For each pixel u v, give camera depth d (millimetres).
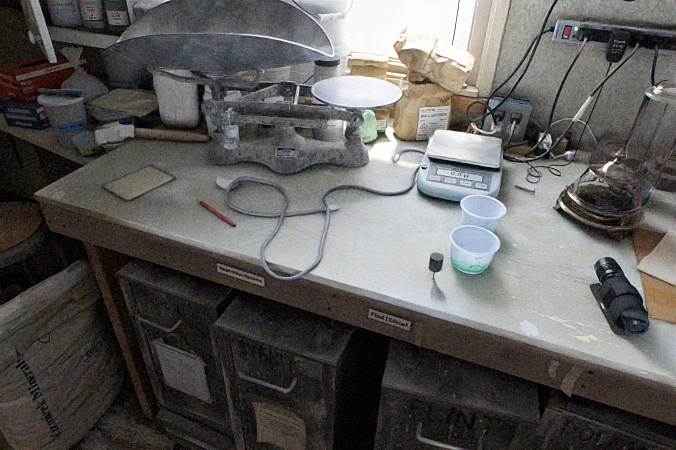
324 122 1119
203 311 1071
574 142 1391
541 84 1341
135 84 1625
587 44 1217
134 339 1442
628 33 1147
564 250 992
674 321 826
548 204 1140
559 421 881
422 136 1397
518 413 841
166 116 1390
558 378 824
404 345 960
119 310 1348
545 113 1378
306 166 1239
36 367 1326
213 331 1086
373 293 873
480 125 1407
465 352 872
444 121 1385
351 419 1272
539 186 1210
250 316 1011
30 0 1168
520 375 853
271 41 977
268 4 1188
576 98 1327
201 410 1335
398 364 921
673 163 1212
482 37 1360
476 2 1324
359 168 1258
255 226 1026
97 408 1591
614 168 1005
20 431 1371
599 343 785
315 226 1033
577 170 1289
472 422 888
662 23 1167
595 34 1199
